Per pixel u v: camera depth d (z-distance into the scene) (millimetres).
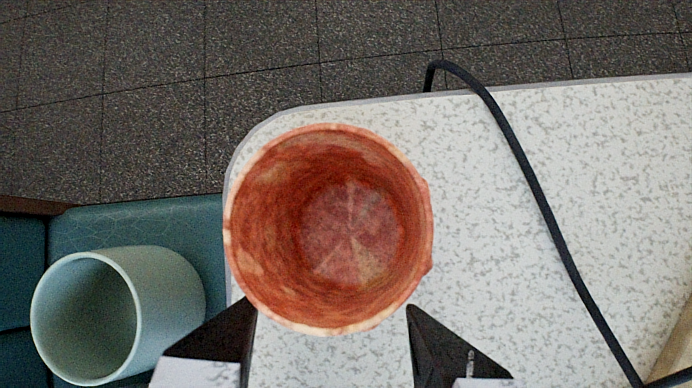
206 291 554
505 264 238
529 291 235
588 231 234
